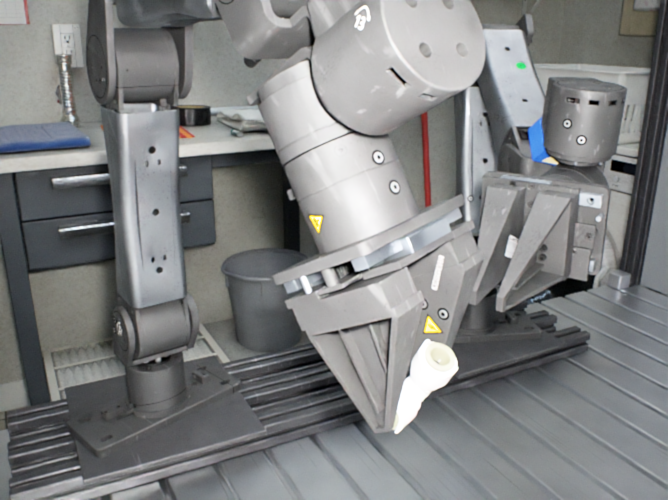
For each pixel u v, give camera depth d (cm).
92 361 185.7
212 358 82.4
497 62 71.4
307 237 234.1
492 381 84.0
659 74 104.0
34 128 157.8
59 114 181.9
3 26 168.6
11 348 194.9
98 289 202.7
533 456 68.8
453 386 80.9
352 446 70.6
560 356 89.3
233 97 205.2
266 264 211.0
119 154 55.6
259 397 75.4
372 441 72.7
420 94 26.9
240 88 205.4
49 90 178.8
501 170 65.5
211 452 67.4
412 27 26.1
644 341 95.0
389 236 30.9
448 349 36.7
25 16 170.0
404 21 25.9
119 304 65.5
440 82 26.4
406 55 25.6
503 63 71.4
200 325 209.6
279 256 210.2
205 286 220.4
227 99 204.4
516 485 64.3
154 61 53.8
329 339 35.2
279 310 190.7
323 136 32.3
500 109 67.1
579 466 67.4
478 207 82.0
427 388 36.9
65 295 198.2
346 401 73.9
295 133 32.8
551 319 95.9
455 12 27.8
